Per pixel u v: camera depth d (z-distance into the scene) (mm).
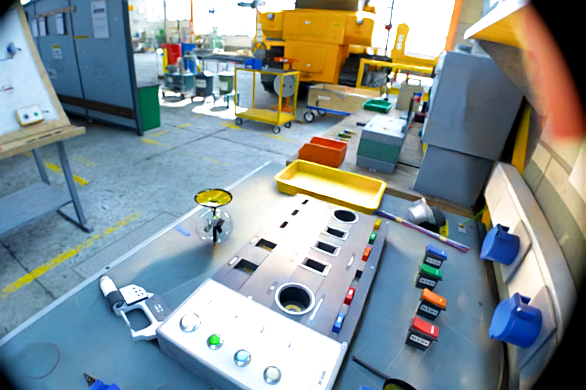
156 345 424
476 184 835
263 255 557
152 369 390
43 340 402
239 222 725
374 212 809
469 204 869
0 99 1399
